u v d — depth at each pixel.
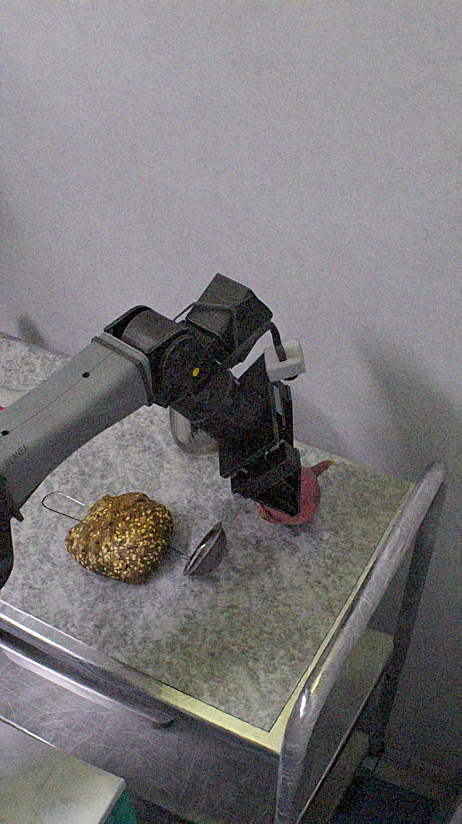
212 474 1.104
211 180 1.026
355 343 1.074
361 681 1.256
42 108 1.075
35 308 1.329
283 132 0.938
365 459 1.188
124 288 1.209
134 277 1.187
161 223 1.105
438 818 1.582
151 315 0.832
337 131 0.905
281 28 0.856
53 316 1.319
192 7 0.886
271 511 1.007
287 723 0.816
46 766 0.870
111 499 1.046
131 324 0.826
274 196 0.998
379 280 1.000
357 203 0.950
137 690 0.904
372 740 1.503
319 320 1.080
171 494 1.083
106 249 1.179
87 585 0.990
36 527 1.049
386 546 0.927
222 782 1.149
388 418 1.123
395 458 1.159
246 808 1.121
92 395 0.770
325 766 1.162
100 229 1.161
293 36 0.856
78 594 0.982
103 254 1.188
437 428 1.092
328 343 1.095
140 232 1.131
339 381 1.125
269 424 0.926
